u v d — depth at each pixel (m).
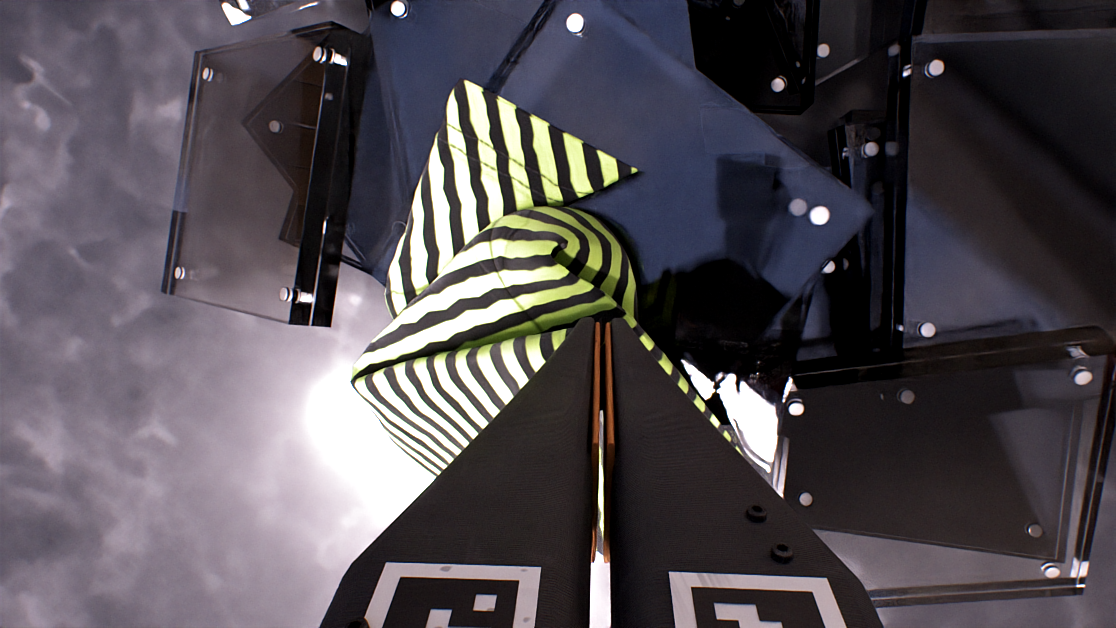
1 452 0.390
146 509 0.391
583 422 0.118
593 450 0.113
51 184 0.390
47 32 0.389
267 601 0.392
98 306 0.390
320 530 0.392
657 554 0.086
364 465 0.392
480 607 0.077
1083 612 0.397
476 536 0.088
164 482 0.391
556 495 0.097
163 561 0.391
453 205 0.246
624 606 0.083
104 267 0.390
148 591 0.391
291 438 0.392
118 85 0.390
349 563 0.392
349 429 0.392
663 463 0.104
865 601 0.081
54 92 0.389
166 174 0.390
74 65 0.389
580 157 0.239
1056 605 0.396
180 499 0.391
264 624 0.392
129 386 0.391
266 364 0.391
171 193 0.390
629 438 0.112
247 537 0.392
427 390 0.233
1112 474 0.396
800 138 0.394
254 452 0.391
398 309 0.260
